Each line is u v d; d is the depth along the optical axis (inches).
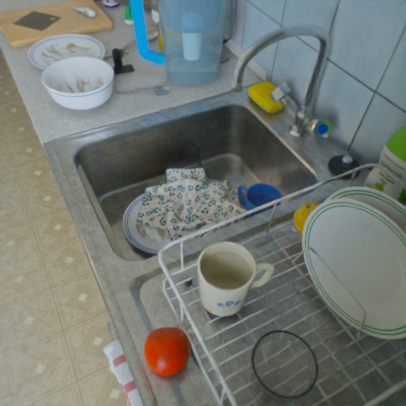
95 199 29.92
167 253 25.33
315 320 22.81
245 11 38.41
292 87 35.91
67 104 33.44
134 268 24.53
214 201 34.30
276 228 26.36
